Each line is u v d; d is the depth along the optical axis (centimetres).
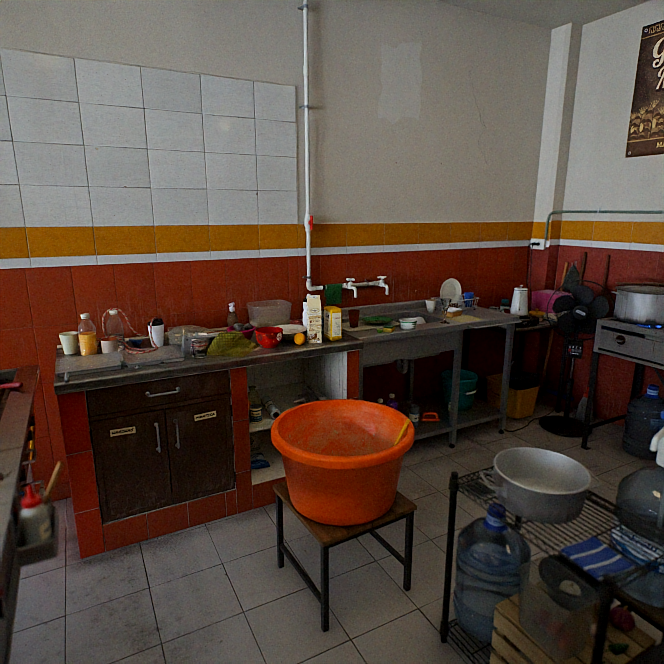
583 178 384.8
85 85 245.5
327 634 192.0
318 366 316.7
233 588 215.7
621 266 365.0
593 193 378.8
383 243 348.5
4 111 232.6
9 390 204.2
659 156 334.1
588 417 337.0
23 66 232.4
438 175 359.4
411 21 323.2
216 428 252.8
